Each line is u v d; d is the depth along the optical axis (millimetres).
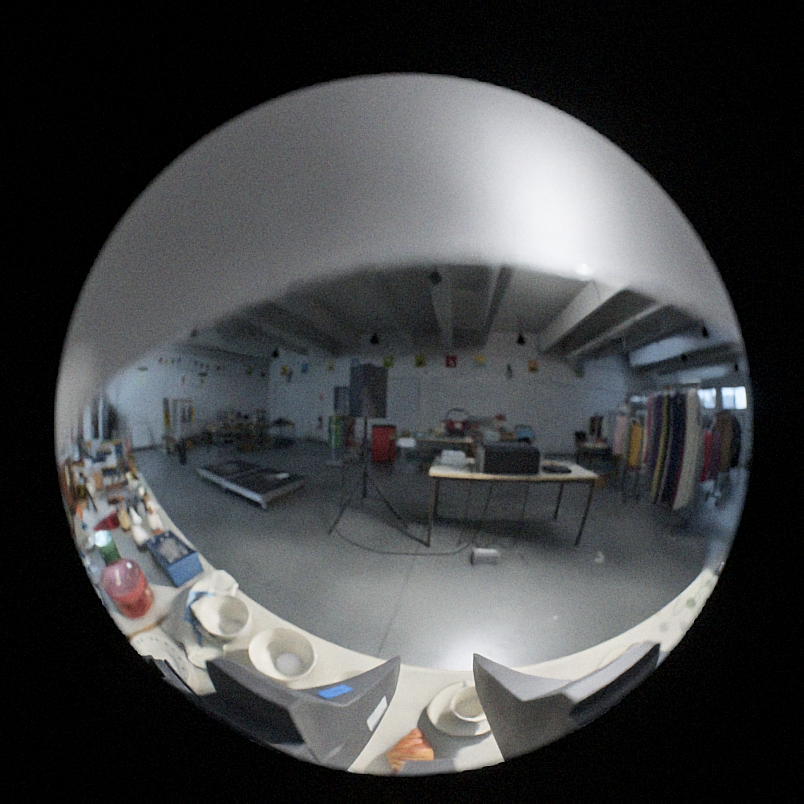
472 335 6838
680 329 1905
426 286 4364
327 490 3093
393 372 7547
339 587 1181
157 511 473
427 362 7231
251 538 1523
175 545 307
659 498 1203
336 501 2720
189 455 3763
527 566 1337
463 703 122
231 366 6734
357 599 1088
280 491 2375
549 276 3070
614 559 1014
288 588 1058
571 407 6138
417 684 183
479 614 935
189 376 4850
